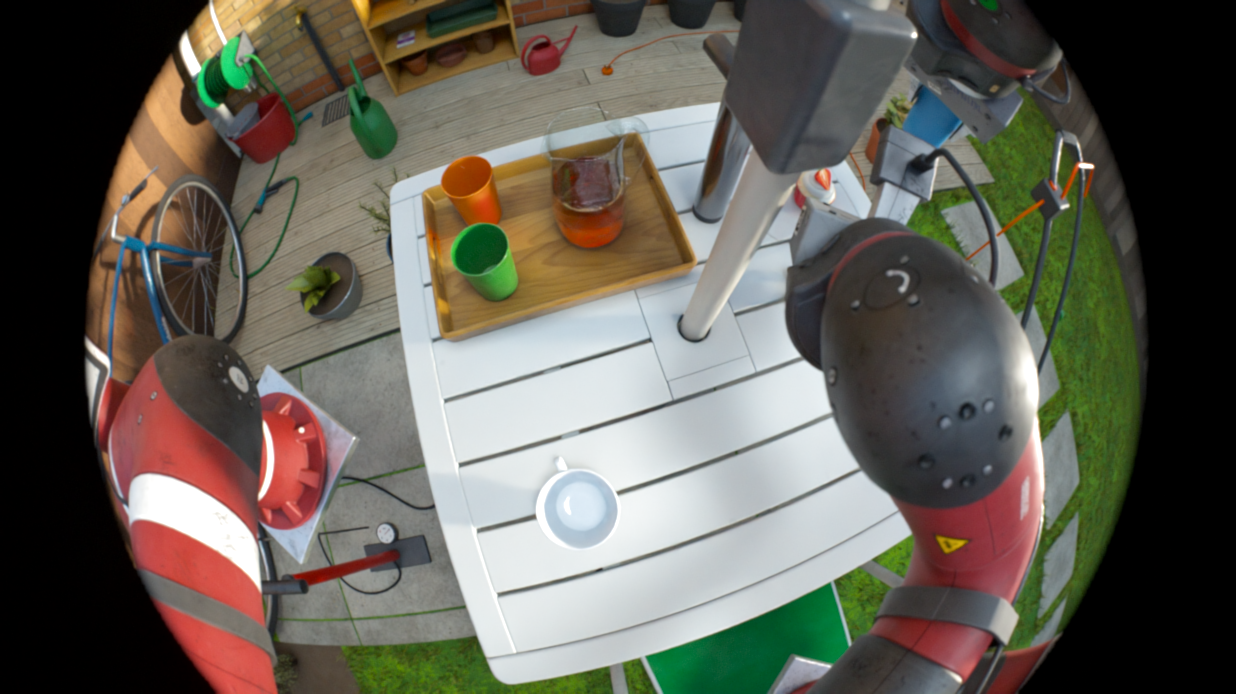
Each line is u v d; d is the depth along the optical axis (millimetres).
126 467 135
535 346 582
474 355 577
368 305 1370
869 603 1086
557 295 596
